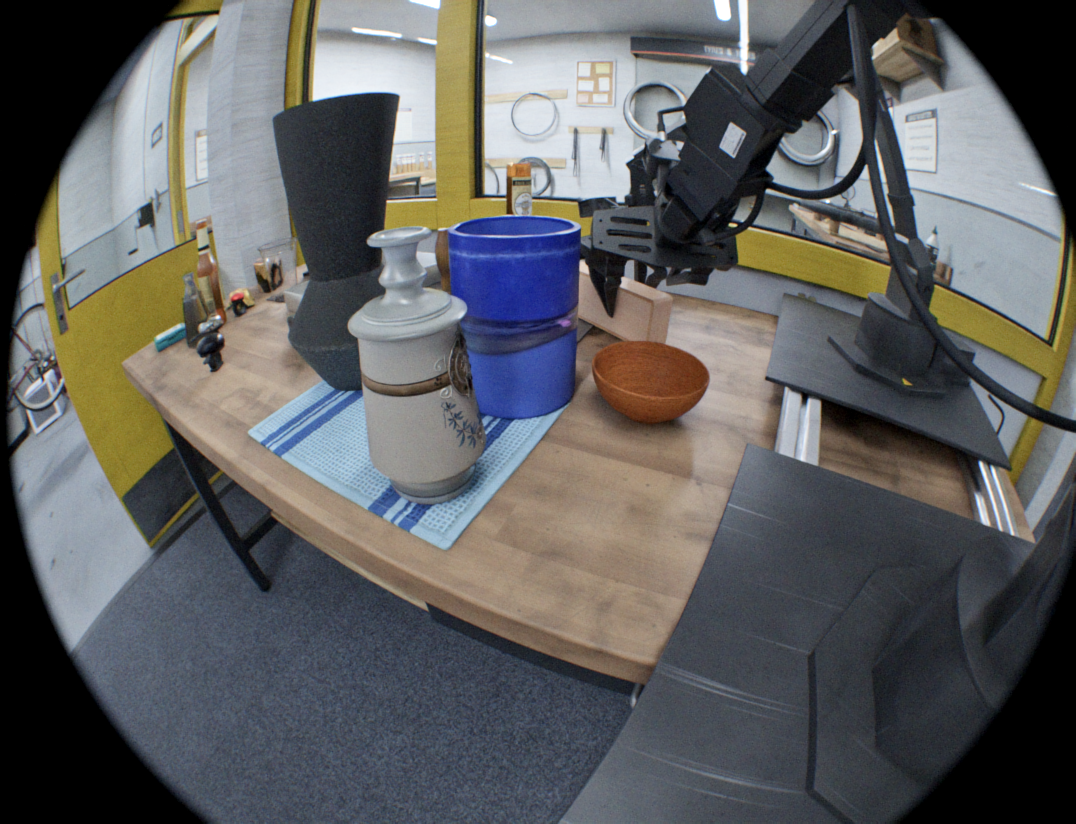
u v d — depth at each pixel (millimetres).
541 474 379
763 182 264
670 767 137
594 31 3482
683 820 111
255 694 739
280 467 369
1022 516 264
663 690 174
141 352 621
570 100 4075
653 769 137
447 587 278
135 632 724
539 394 428
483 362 409
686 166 283
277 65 863
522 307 375
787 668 174
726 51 2953
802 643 185
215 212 1036
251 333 655
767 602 213
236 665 794
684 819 111
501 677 916
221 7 582
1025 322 652
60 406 1654
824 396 411
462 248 360
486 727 795
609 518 336
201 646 802
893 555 225
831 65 151
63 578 694
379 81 3388
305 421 430
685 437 425
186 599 921
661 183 383
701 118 240
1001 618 83
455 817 577
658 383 481
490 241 344
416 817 561
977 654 79
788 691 162
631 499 353
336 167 340
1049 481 484
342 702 794
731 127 227
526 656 379
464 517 330
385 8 2288
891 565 218
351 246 401
